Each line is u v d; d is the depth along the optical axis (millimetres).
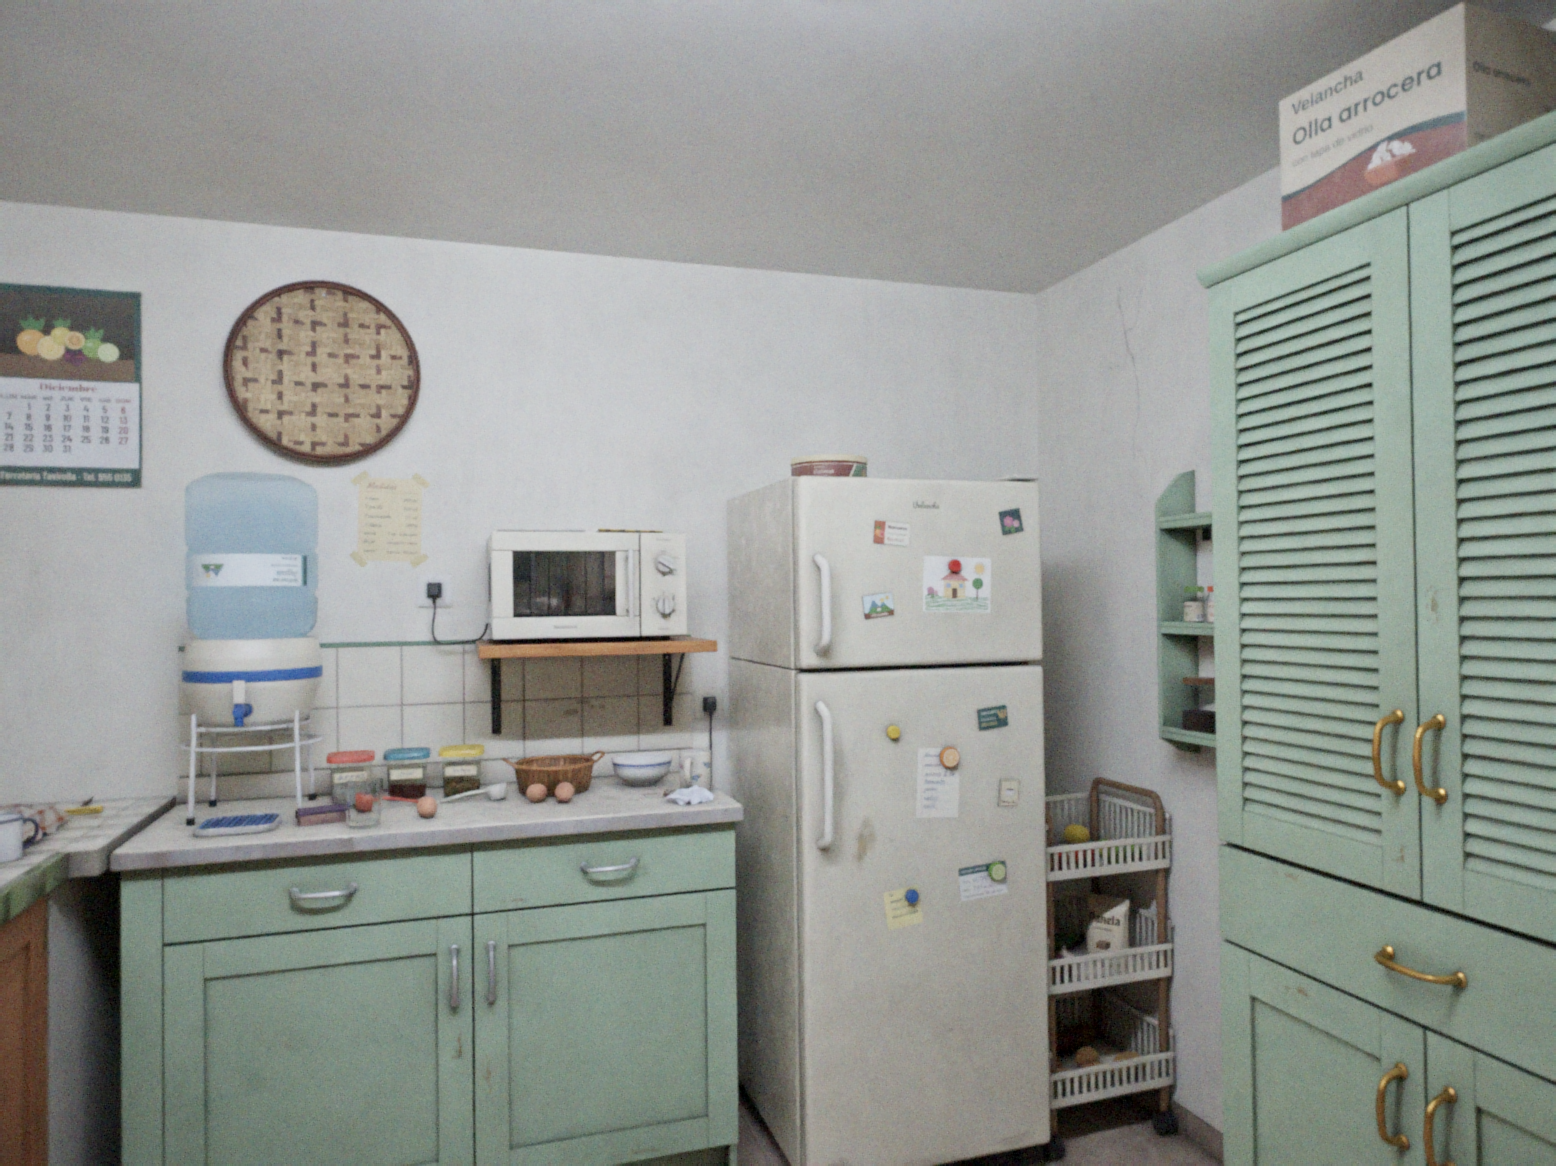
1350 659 1535
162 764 2433
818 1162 2207
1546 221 1259
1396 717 1445
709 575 2848
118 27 1653
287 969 2078
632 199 2387
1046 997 2385
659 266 2819
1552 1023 1251
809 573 2223
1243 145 2139
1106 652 2849
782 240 2672
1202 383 2477
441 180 2267
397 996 2141
